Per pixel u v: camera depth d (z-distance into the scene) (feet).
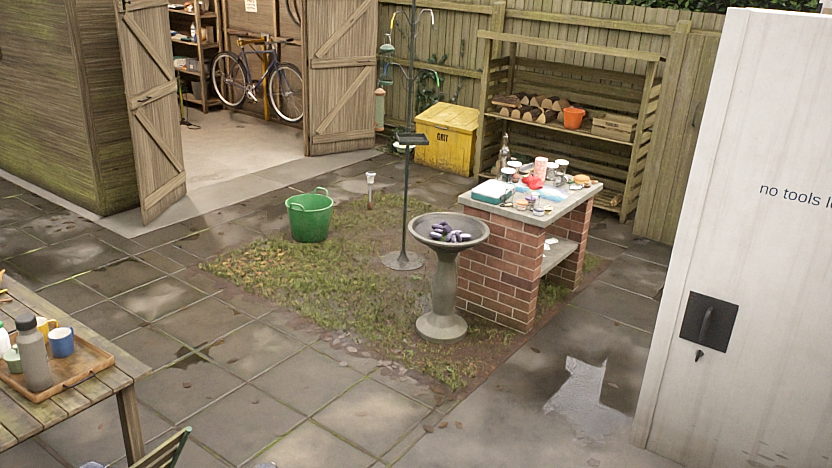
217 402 11.129
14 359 7.584
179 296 14.279
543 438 10.685
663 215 17.481
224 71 29.071
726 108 6.203
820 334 6.358
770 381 6.779
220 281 14.969
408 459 10.103
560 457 10.303
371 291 14.898
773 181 6.183
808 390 6.586
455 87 24.186
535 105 21.007
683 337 7.166
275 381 11.712
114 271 15.174
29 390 7.398
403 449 10.298
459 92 24.157
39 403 7.266
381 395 11.495
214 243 16.796
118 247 16.319
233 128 26.743
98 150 17.168
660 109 16.692
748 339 6.777
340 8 22.236
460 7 22.889
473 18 22.899
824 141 5.843
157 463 6.669
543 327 13.826
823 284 6.207
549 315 14.301
